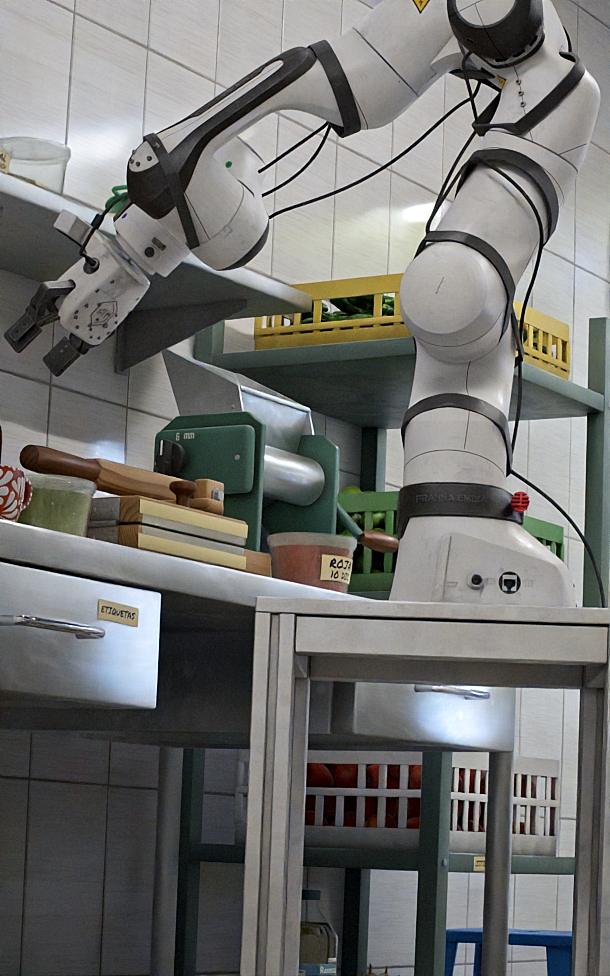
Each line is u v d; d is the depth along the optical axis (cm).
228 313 378.9
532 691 506.8
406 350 384.7
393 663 274.8
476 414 257.8
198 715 324.8
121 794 384.5
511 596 253.9
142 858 388.4
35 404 370.6
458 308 252.0
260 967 236.5
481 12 259.3
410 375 400.5
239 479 335.8
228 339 416.2
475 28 259.9
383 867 373.2
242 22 424.2
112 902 381.1
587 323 537.3
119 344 388.1
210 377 345.2
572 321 530.9
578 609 239.7
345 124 270.8
